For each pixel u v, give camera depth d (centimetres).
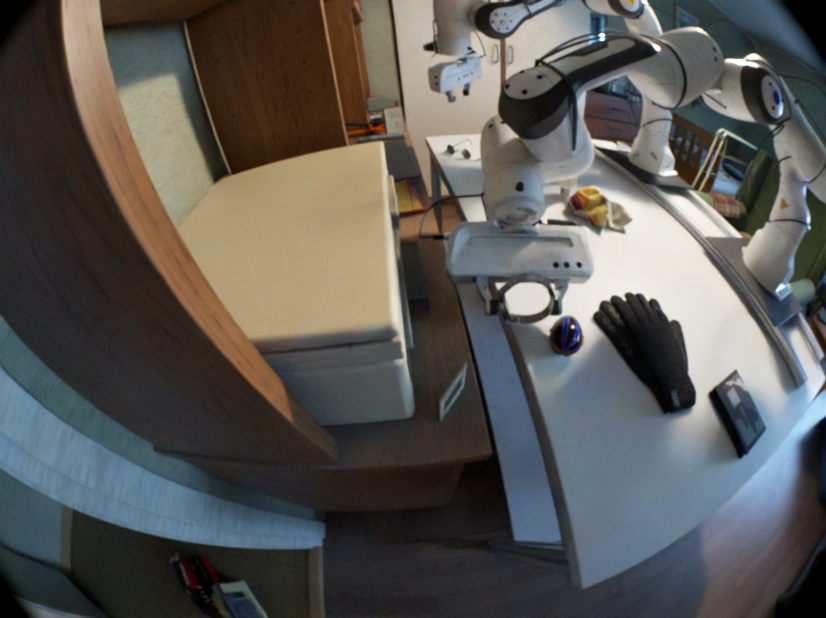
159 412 18.5
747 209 84.6
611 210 55.4
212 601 50.9
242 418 18.4
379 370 21.7
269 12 30.9
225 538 36.2
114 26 12.2
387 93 143.4
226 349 12.9
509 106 28.5
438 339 36.9
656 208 61.6
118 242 7.3
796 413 17.4
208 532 32.8
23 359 11.1
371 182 32.7
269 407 17.0
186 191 41.4
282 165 42.8
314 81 43.2
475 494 83.7
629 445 26.8
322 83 43.7
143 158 29.5
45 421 12.1
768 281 32.4
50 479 10.4
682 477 21.8
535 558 33.8
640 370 32.3
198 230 31.4
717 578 31.2
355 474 32.1
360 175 34.6
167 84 30.4
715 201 84.3
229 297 21.6
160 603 47.0
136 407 18.1
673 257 47.7
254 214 31.3
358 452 28.2
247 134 48.7
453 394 29.6
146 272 8.5
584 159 33.1
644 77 21.5
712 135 120.3
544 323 40.6
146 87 25.7
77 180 5.1
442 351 35.7
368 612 58.7
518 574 63.0
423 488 43.6
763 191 70.3
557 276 34.8
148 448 27.5
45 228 5.7
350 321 18.7
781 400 20.8
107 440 20.9
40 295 8.0
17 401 8.9
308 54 39.0
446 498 60.9
